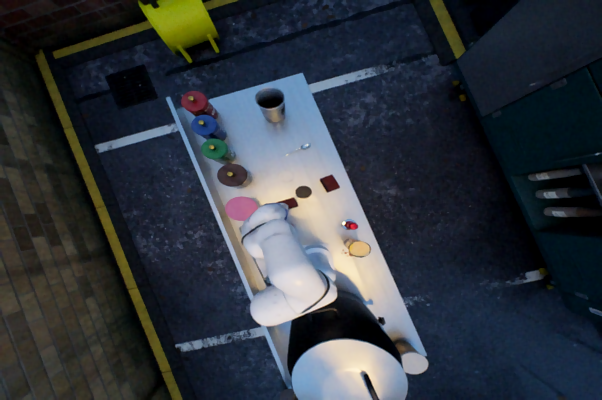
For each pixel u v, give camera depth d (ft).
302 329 1.883
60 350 4.056
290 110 2.653
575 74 3.004
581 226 4.119
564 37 2.952
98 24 5.565
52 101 5.814
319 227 2.626
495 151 4.623
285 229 1.281
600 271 3.671
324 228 2.622
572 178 4.434
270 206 1.584
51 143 5.520
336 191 2.612
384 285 2.570
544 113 3.512
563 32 2.942
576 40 2.861
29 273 4.086
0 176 4.269
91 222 5.669
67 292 4.535
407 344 2.486
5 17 4.937
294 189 2.649
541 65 3.296
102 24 5.588
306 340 1.743
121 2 5.198
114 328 5.131
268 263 1.062
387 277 2.568
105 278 5.415
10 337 3.538
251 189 2.688
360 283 2.590
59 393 3.810
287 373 2.438
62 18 5.233
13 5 4.755
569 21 2.851
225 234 2.443
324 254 2.364
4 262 3.829
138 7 5.396
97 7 5.181
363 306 2.241
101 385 4.435
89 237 5.456
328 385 1.539
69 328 4.320
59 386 3.846
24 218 4.358
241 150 2.698
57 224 4.884
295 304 1.094
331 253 2.616
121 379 4.828
